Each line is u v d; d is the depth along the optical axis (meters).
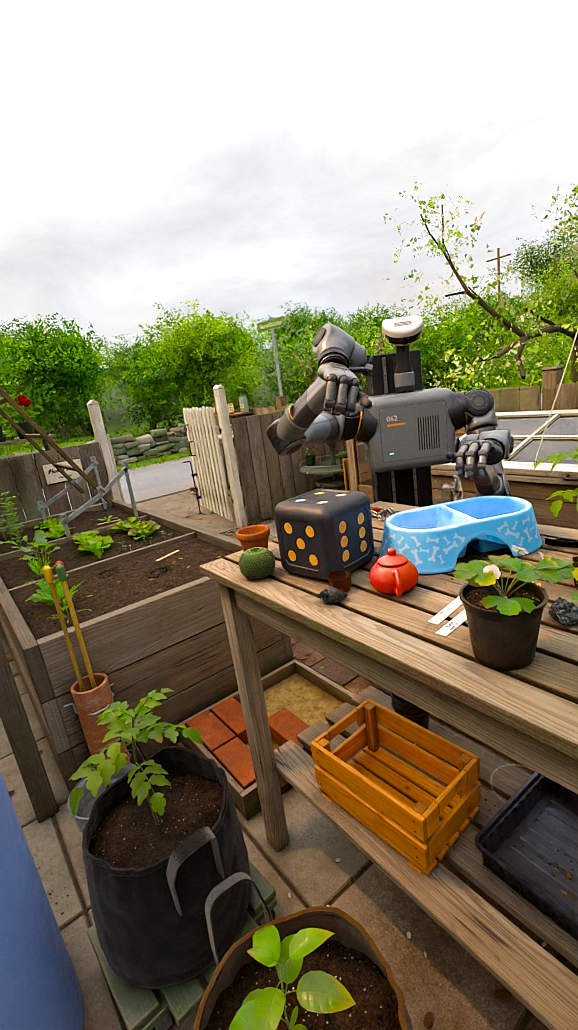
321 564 0.885
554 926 0.789
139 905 0.836
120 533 2.584
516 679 0.568
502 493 1.435
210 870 0.894
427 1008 0.911
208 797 1.042
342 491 0.962
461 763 0.970
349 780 0.991
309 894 1.141
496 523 0.897
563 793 1.011
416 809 0.874
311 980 0.577
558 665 0.582
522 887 0.828
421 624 0.717
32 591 1.897
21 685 2.212
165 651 1.623
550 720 0.497
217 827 0.916
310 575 0.919
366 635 0.707
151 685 1.609
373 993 0.674
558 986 0.714
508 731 0.560
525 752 0.549
